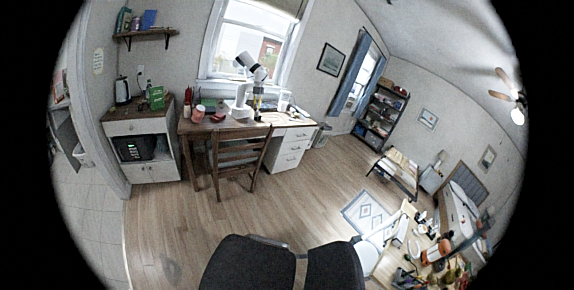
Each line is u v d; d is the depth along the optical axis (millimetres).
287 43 1400
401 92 2440
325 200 1459
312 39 1447
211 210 958
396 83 2810
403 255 307
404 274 198
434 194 1858
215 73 1187
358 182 1906
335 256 349
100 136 320
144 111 596
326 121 2663
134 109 560
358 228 1151
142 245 352
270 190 1391
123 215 407
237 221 966
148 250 357
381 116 2930
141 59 593
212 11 737
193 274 415
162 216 671
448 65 1112
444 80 1648
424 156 2282
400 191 1916
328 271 318
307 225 1118
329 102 2372
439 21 531
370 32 1879
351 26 1595
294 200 1360
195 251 586
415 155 2499
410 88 2503
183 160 1281
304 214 1228
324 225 1149
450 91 1559
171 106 879
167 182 962
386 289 175
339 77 2136
